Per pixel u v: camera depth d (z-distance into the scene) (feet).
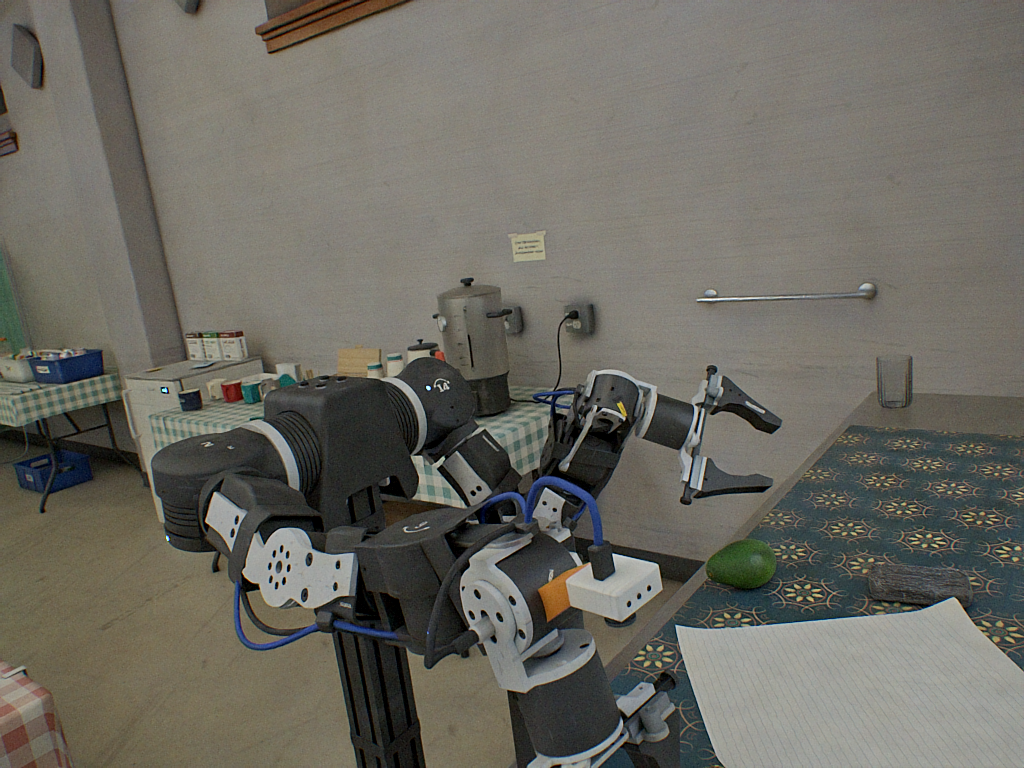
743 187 7.698
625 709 1.584
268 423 2.612
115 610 10.447
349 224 11.323
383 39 10.046
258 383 10.838
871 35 6.698
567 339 9.467
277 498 2.193
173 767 7.089
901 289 7.058
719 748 2.186
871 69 6.763
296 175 11.766
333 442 2.655
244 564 2.046
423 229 10.457
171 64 12.995
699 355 8.448
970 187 6.537
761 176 7.564
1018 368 6.656
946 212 6.690
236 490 2.200
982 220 6.544
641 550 9.577
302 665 8.523
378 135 10.526
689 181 8.021
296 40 10.946
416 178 10.303
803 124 7.212
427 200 10.283
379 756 3.045
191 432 10.273
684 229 8.187
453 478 3.197
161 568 11.668
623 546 9.737
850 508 3.648
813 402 7.814
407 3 9.662
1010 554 3.050
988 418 4.663
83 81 13.480
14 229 18.496
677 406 2.846
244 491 2.167
